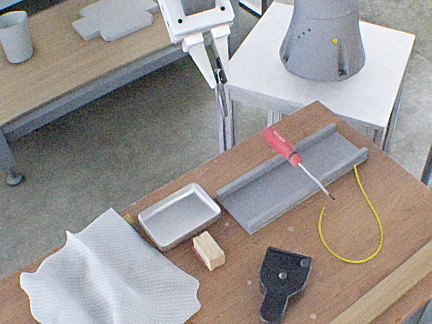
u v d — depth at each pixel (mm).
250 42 1540
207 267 925
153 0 2577
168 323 857
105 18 2444
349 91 1389
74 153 2235
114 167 2176
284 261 890
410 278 882
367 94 1381
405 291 868
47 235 1968
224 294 890
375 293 867
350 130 1127
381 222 973
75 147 2258
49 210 2044
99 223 990
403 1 2943
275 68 1458
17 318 867
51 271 918
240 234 967
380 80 1417
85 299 885
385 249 935
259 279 876
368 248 938
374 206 997
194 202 1014
